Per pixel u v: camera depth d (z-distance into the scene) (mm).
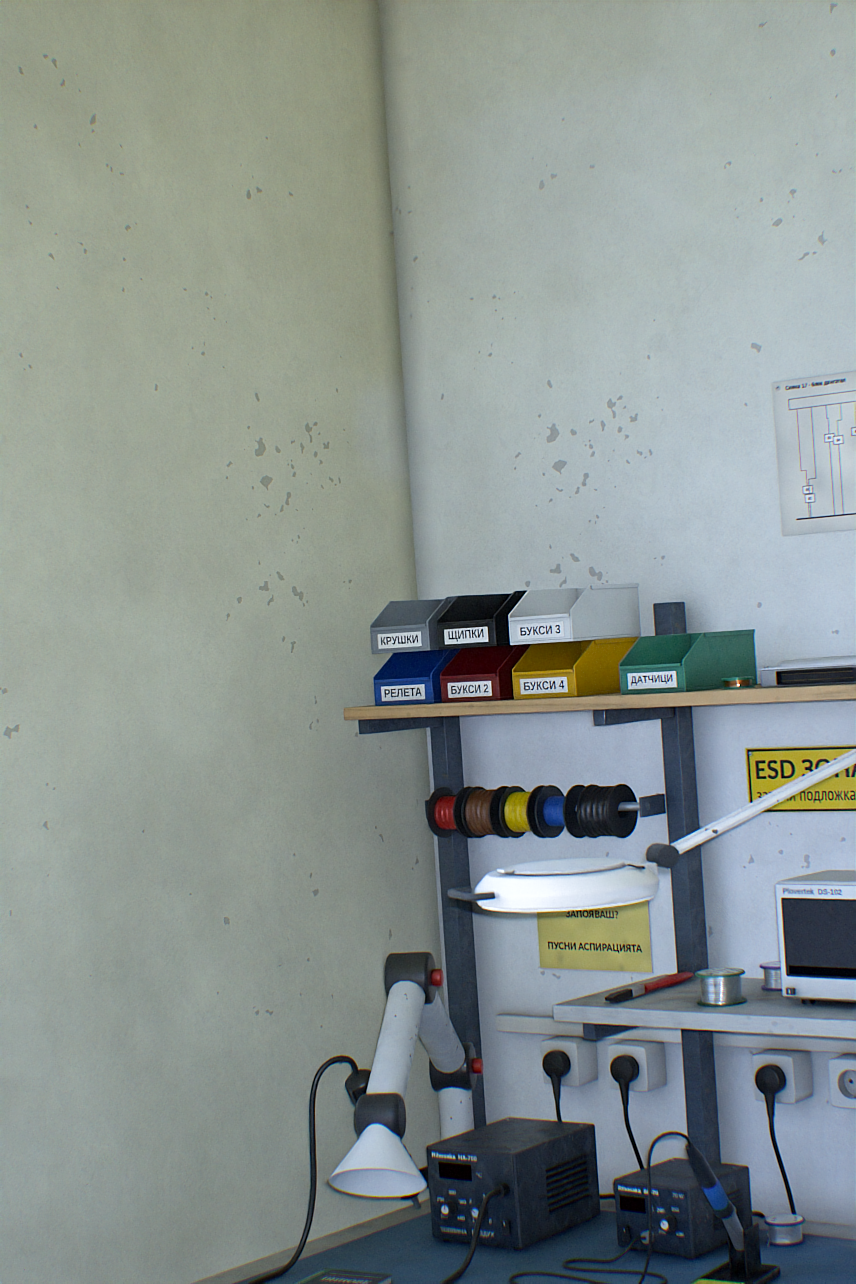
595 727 3427
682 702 3035
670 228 3312
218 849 3258
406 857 3573
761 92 3211
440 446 3587
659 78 3313
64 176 3099
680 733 3268
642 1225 3081
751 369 3239
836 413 3157
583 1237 3194
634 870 2478
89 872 3069
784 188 3195
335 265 3518
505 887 2464
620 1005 3041
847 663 2948
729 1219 2896
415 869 3588
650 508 3352
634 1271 2992
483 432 3534
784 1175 3209
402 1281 3032
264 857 3329
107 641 3116
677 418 3318
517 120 3472
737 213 3243
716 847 3305
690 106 3283
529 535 3488
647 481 3353
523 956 3526
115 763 3115
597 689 3199
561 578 3455
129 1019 3109
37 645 3020
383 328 3597
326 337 3493
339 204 3532
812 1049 3199
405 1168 2888
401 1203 3520
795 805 3220
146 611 3174
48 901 3011
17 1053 2957
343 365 3520
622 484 3381
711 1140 3276
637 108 3339
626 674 3108
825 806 3191
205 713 3252
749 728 3263
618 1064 3340
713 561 3290
